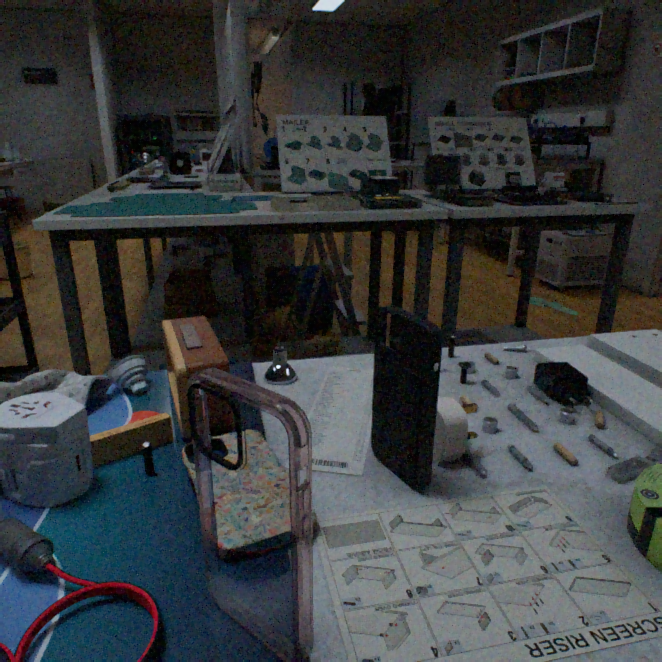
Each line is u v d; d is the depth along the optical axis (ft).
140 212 5.080
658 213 11.888
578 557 1.259
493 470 1.588
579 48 13.467
